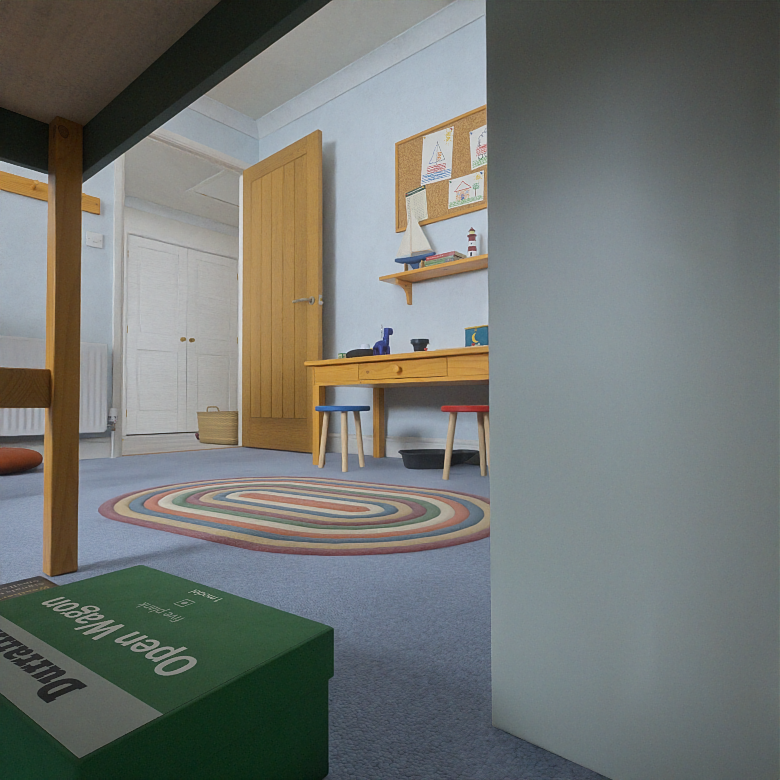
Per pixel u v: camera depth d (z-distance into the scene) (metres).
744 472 0.364
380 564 0.982
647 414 0.406
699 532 0.381
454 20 2.699
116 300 3.032
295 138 3.569
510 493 0.480
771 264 0.356
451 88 2.737
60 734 0.290
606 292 0.427
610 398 0.424
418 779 0.420
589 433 0.434
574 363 0.444
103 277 2.997
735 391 0.369
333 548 1.081
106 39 0.746
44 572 0.936
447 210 2.727
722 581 0.372
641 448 0.408
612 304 0.424
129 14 0.698
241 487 1.865
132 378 5.125
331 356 3.297
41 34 0.735
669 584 0.394
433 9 2.684
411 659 0.617
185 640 0.405
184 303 5.556
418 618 0.735
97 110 0.925
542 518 0.460
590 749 0.429
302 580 0.895
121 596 0.499
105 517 1.402
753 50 0.365
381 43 2.936
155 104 0.787
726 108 0.375
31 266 2.727
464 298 2.662
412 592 0.836
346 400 3.203
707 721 0.376
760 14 0.363
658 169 0.404
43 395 0.924
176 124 3.355
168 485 1.911
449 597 0.814
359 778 0.421
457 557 1.025
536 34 0.472
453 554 1.045
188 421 5.563
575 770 0.430
